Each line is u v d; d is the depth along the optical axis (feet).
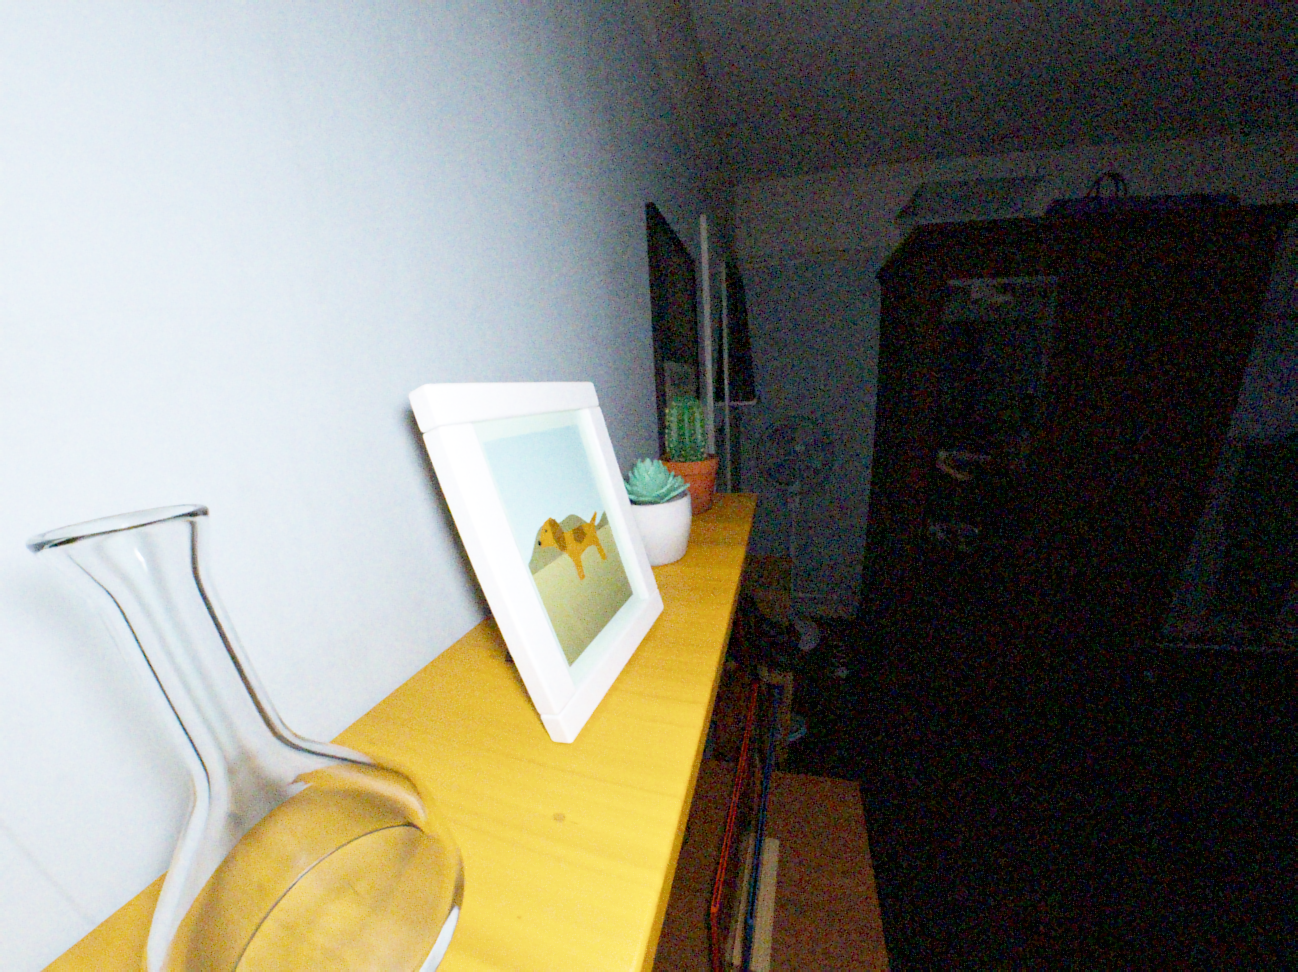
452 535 0.867
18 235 0.296
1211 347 3.564
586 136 1.383
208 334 0.441
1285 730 4.100
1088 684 4.829
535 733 0.606
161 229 0.391
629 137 1.785
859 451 6.643
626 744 0.584
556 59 1.159
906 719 5.044
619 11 1.598
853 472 6.765
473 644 0.845
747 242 6.144
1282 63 3.134
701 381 3.622
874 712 5.219
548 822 0.465
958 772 4.212
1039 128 4.381
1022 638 4.891
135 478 0.383
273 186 0.495
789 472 6.069
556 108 1.181
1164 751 4.097
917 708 5.208
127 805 0.365
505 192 0.982
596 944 0.344
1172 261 3.444
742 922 1.633
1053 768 4.102
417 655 0.768
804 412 6.692
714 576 1.138
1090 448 4.128
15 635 0.301
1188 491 3.945
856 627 7.225
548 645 0.575
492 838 0.444
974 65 3.478
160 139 0.381
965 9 2.891
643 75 1.929
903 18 3.002
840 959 1.542
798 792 2.351
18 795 0.296
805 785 2.394
